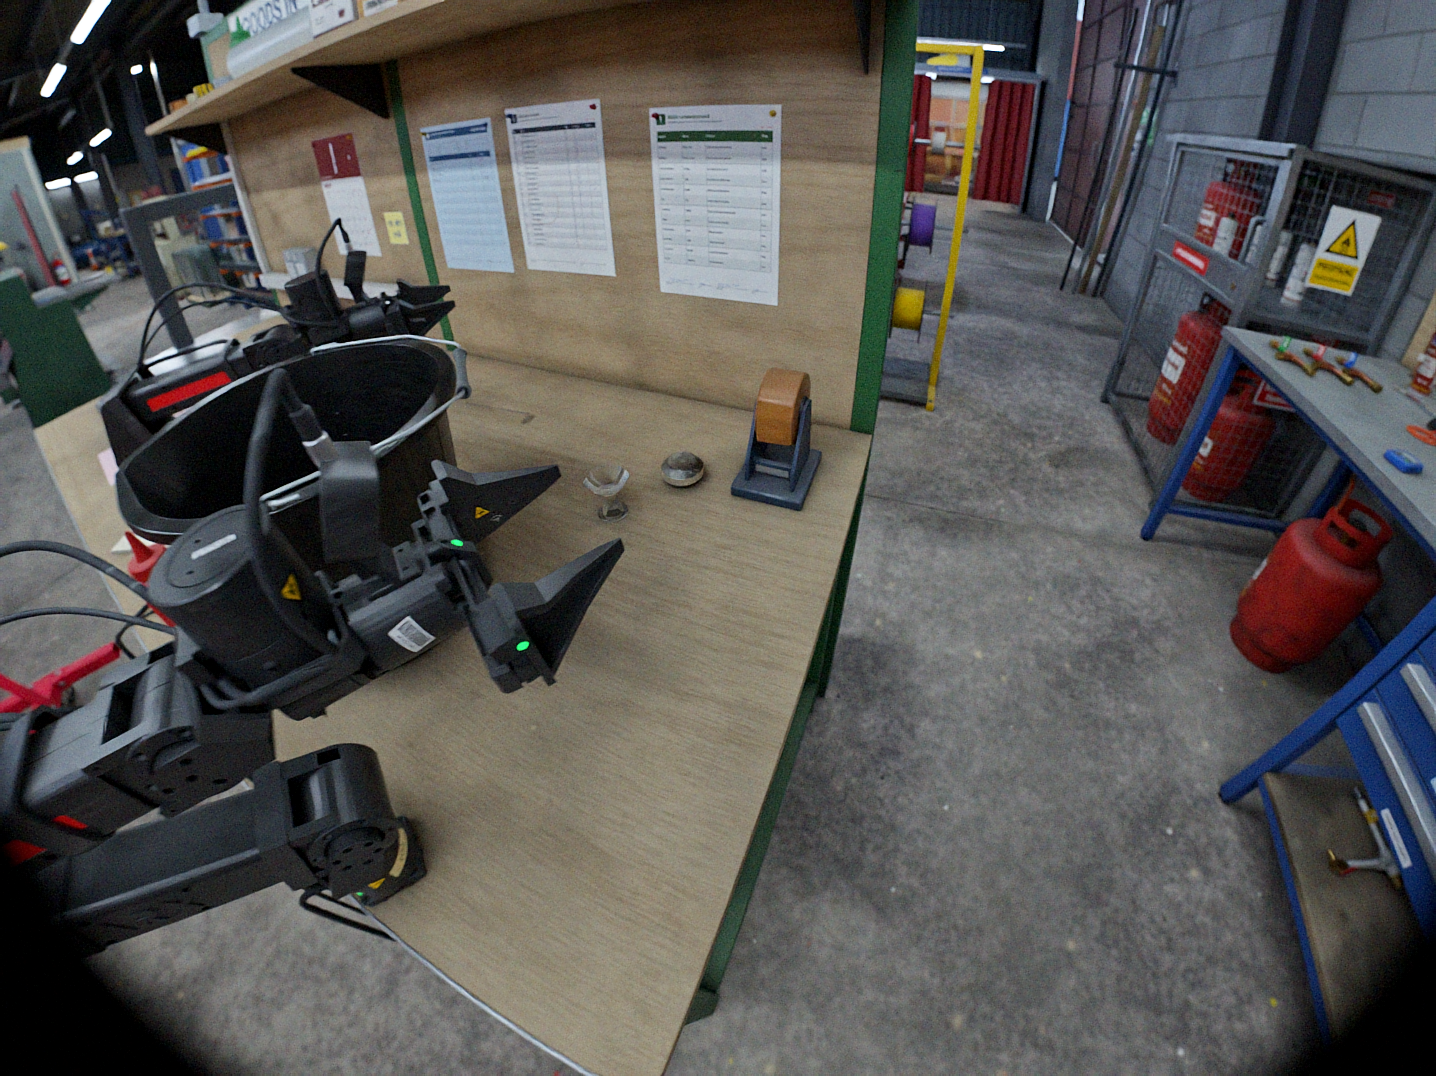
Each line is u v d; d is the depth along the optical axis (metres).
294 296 0.535
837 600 1.063
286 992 0.556
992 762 1.085
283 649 0.176
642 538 0.632
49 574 1.293
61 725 0.132
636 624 0.519
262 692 0.164
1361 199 1.315
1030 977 0.666
